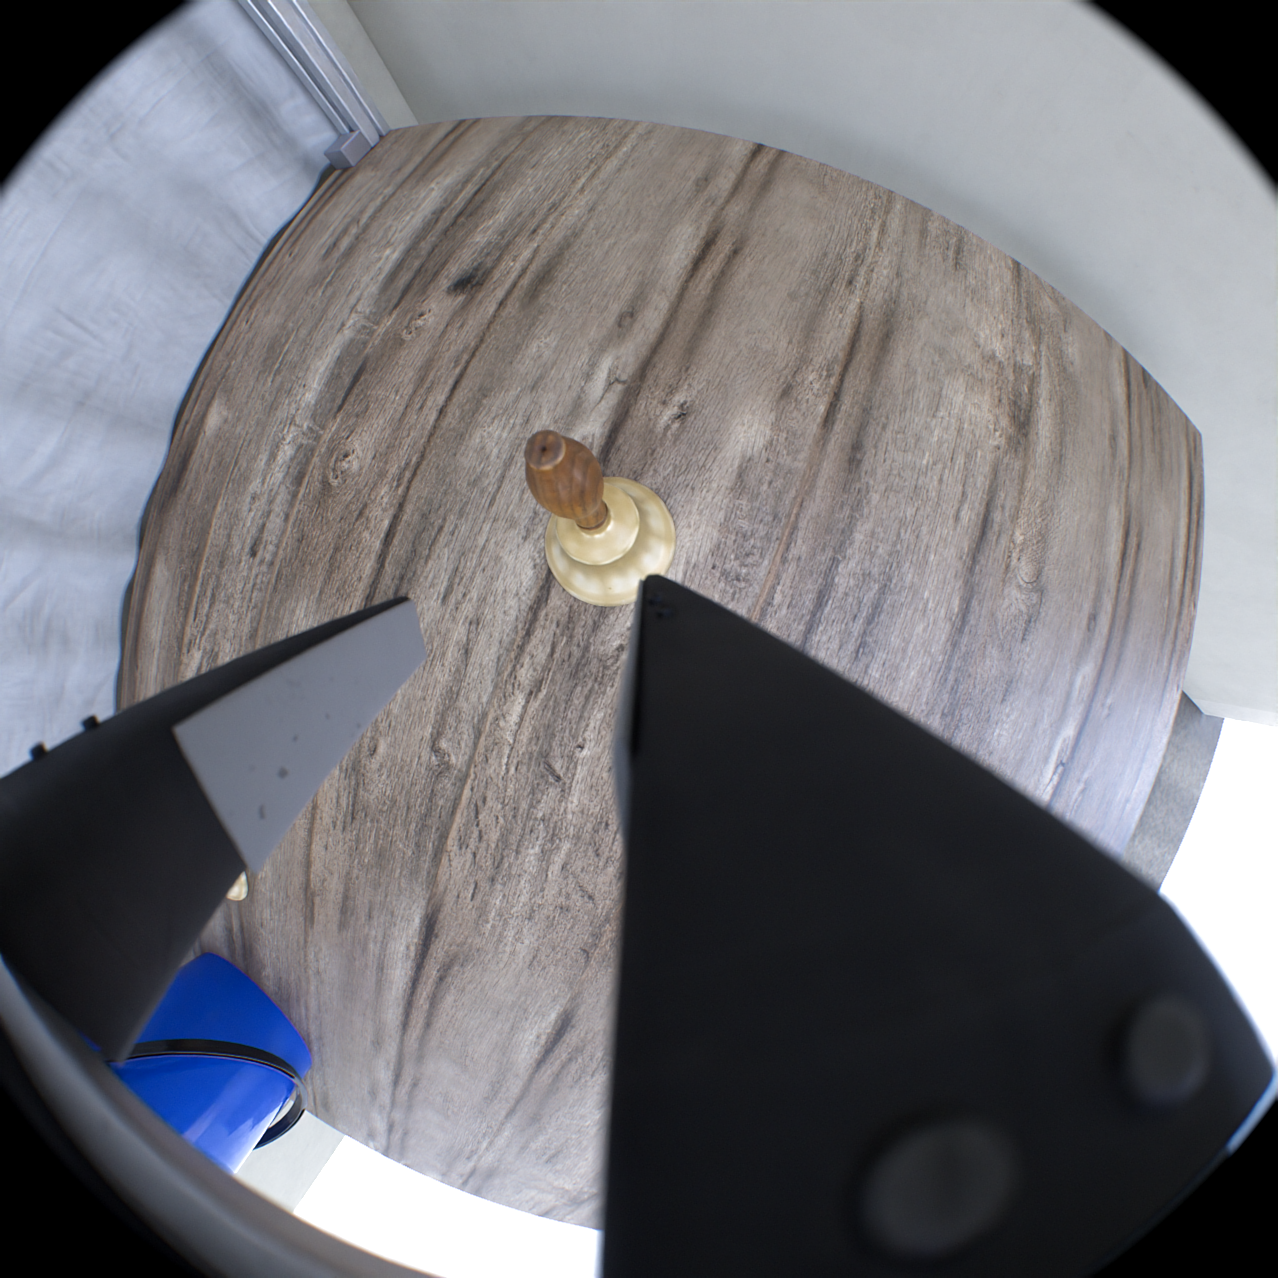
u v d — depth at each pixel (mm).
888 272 260
